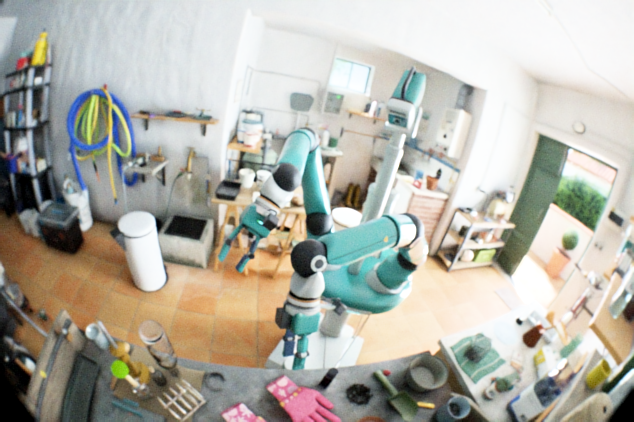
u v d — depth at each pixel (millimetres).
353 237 447
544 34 1097
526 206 2649
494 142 2449
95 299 1118
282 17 1704
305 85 3264
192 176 2006
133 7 1227
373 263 1048
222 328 1432
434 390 529
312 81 3257
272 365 1153
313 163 828
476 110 2367
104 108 1542
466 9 1493
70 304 919
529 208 2588
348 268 966
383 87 3454
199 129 1858
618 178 1039
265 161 2799
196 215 2159
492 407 382
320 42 3037
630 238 630
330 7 1633
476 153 2457
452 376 584
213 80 1724
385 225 489
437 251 2904
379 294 859
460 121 2436
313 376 572
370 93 3462
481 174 2600
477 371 549
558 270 2578
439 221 2884
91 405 179
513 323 772
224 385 469
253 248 524
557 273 2598
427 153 3287
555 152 2163
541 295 2221
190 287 1687
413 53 1958
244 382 499
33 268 865
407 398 488
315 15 1646
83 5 959
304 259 397
